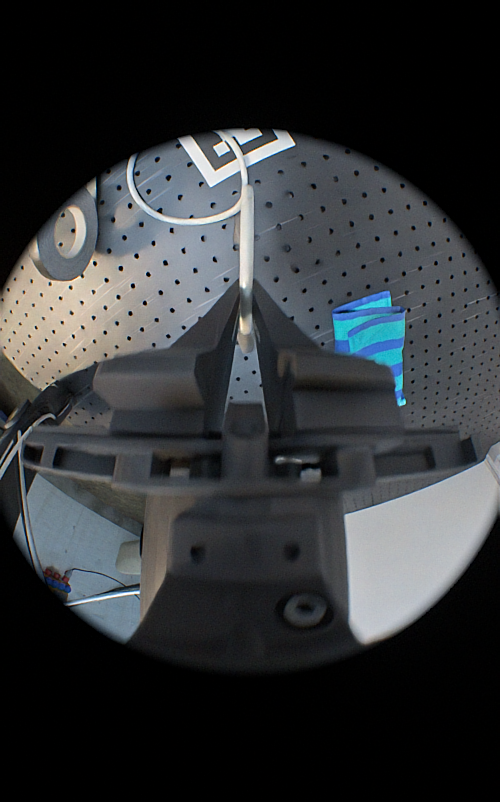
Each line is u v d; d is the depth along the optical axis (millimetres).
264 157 161
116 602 1766
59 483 1827
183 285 246
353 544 562
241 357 307
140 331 280
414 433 73
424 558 440
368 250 217
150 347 295
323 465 74
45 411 290
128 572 1477
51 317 257
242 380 331
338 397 55
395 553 489
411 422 391
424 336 280
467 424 399
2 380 1185
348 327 266
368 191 176
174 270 234
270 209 196
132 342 289
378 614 401
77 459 69
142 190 176
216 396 84
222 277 242
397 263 223
